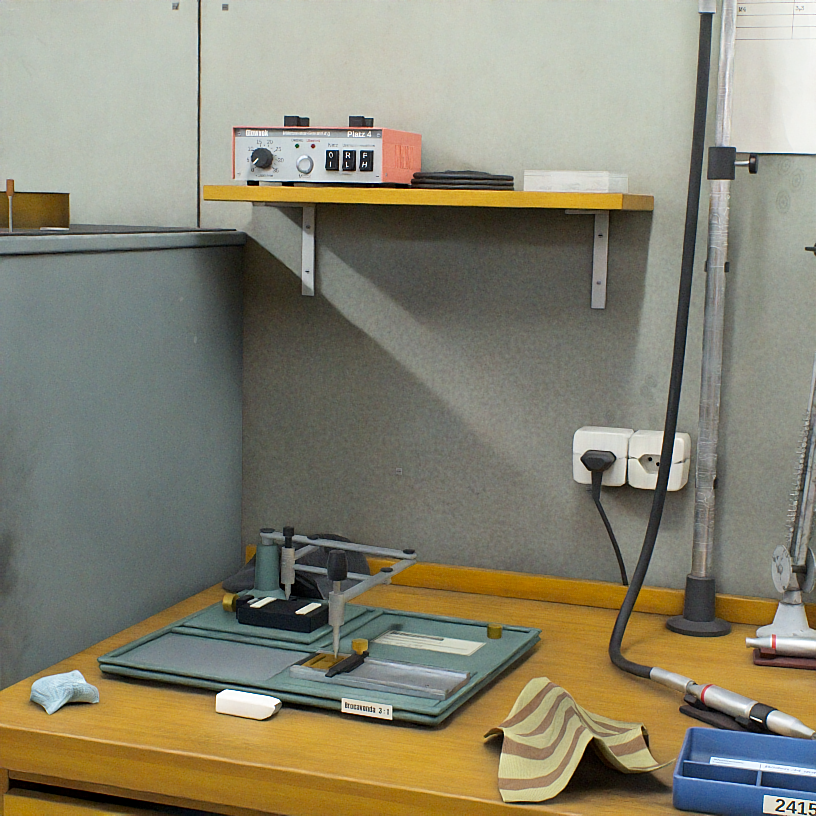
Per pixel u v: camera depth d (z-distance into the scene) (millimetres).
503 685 1511
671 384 1584
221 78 1933
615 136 1775
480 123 1827
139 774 1327
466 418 1876
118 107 1986
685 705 1445
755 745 1307
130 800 1552
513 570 1879
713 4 1512
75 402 1597
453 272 1860
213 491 1912
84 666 1542
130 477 1715
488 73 1817
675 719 1423
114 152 1996
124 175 1995
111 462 1674
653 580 1821
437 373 1882
